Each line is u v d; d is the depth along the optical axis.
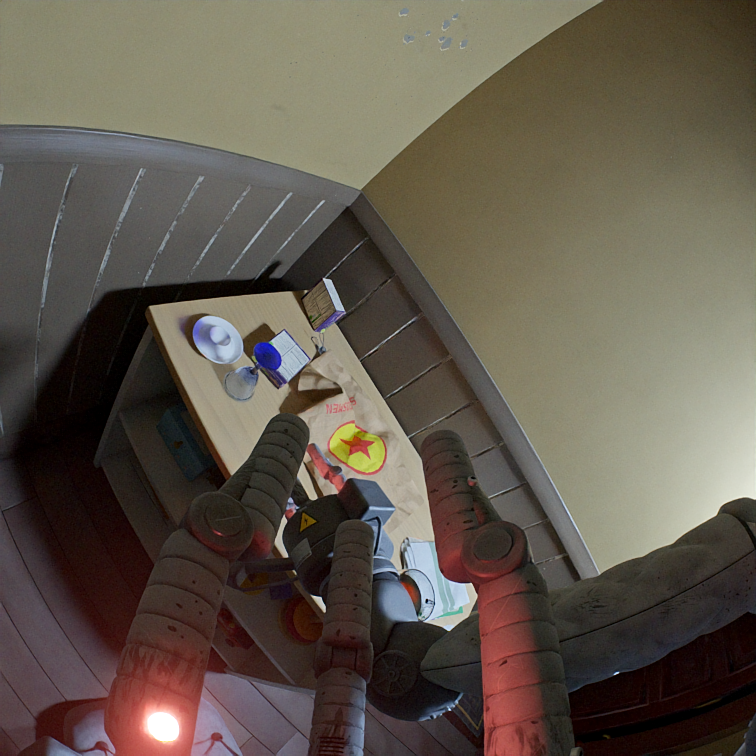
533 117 0.545
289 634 0.667
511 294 0.653
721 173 0.394
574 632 0.157
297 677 0.625
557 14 0.411
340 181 0.679
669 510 0.564
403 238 0.731
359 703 0.074
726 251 0.429
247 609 0.653
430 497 0.092
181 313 0.537
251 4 0.246
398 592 0.250
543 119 0.537
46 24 0.125
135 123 0.308
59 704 0.427
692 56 0.336
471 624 0.196
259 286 0.871
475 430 0.735
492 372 0.703
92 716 0.418
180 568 0.053
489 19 0.398
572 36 0.448
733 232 0.412
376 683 0.182
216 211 0.539
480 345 0.704
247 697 0.806
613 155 0.495
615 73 0.437
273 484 0.083
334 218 0.782
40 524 0.678
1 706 0.289
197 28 0.242
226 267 0.708
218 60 0.298
